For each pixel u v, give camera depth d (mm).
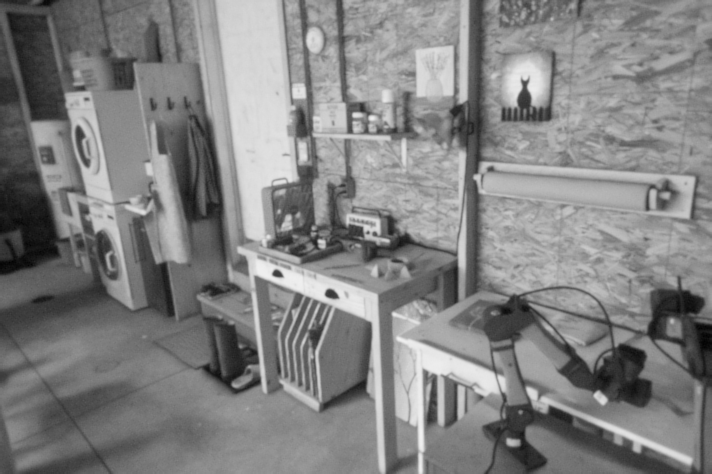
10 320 4144
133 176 3985
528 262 2151
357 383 2995
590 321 1942
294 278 2444
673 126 1662
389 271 2122
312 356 2675
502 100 2046
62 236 5789
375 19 2446
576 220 1960
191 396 2956
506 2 1944
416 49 2314
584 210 1929
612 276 1912
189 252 3703
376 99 2559
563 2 1798
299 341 2814
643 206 1661
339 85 2727
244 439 2565
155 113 3573
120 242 4000
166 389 3041
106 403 2942
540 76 1914
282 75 3238
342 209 2946
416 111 2394
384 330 2108
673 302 1373
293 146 3115
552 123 1941
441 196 2403
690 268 1721
